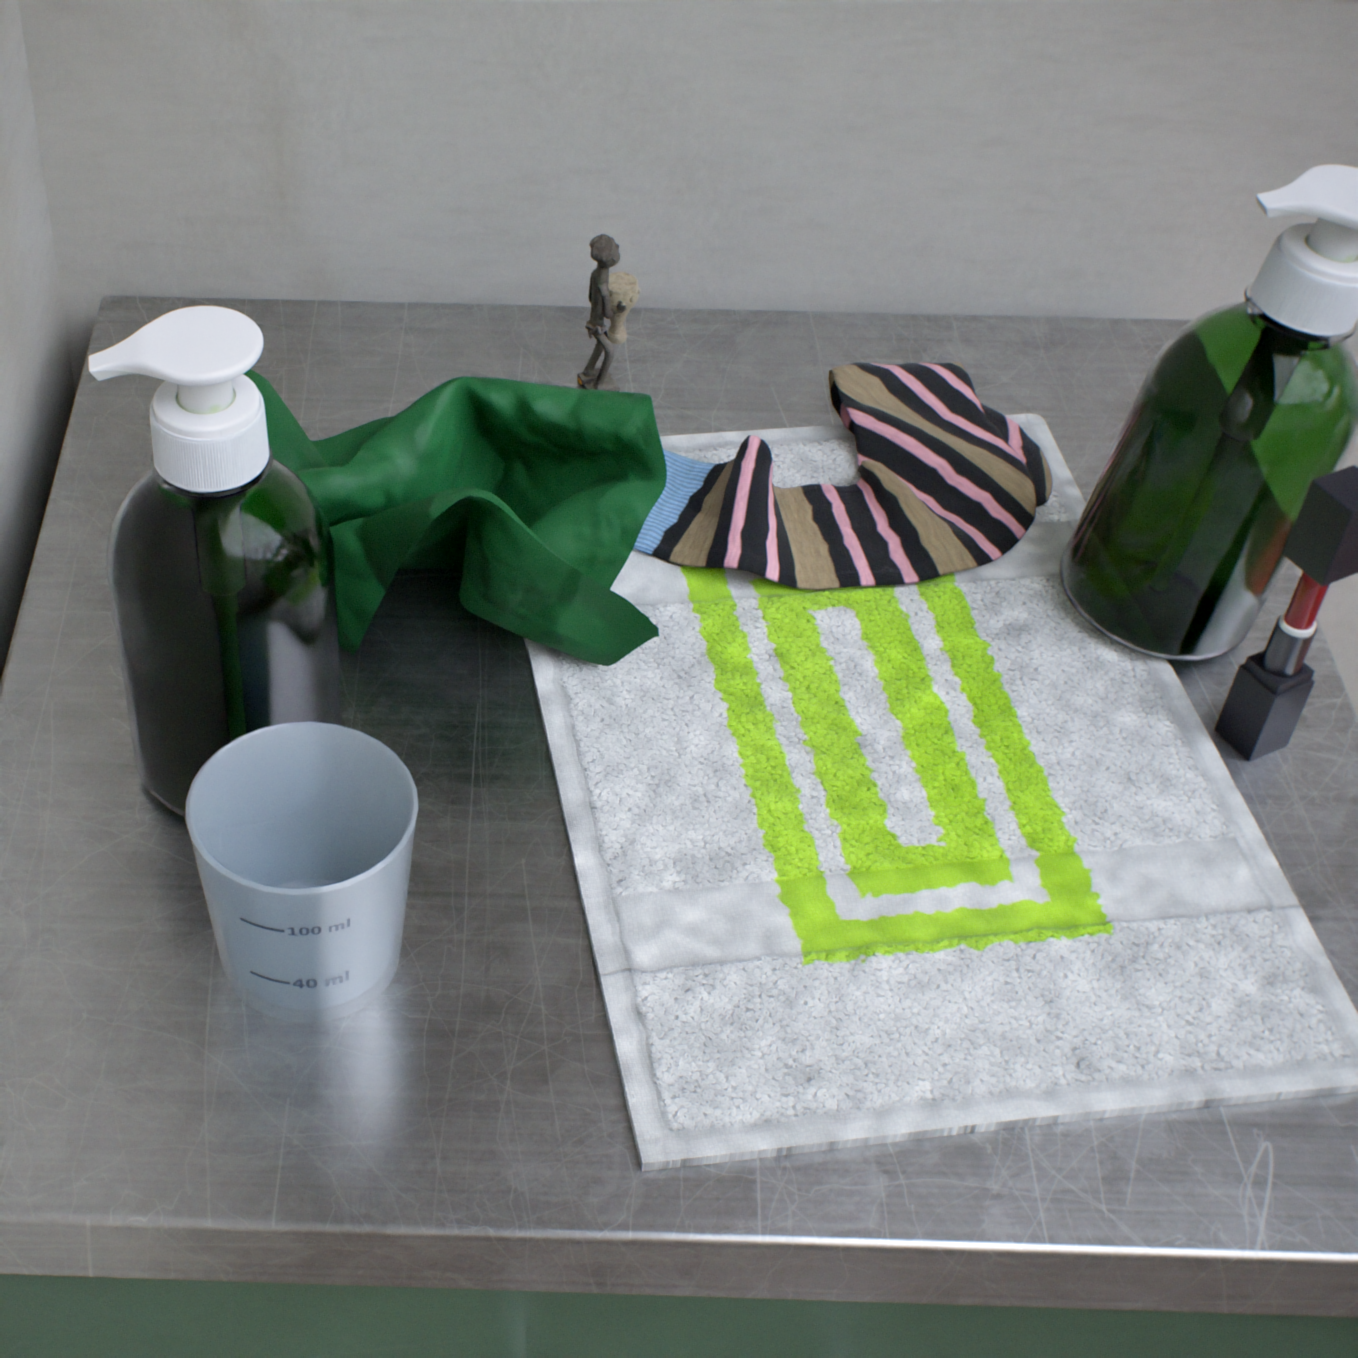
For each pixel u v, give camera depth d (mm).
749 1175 533
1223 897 595
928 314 815
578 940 588
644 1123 539
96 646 675
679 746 638
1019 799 623
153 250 825
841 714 648
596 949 581
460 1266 532
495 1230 522
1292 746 645
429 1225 522
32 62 769
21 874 605
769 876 600
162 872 606
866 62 758
